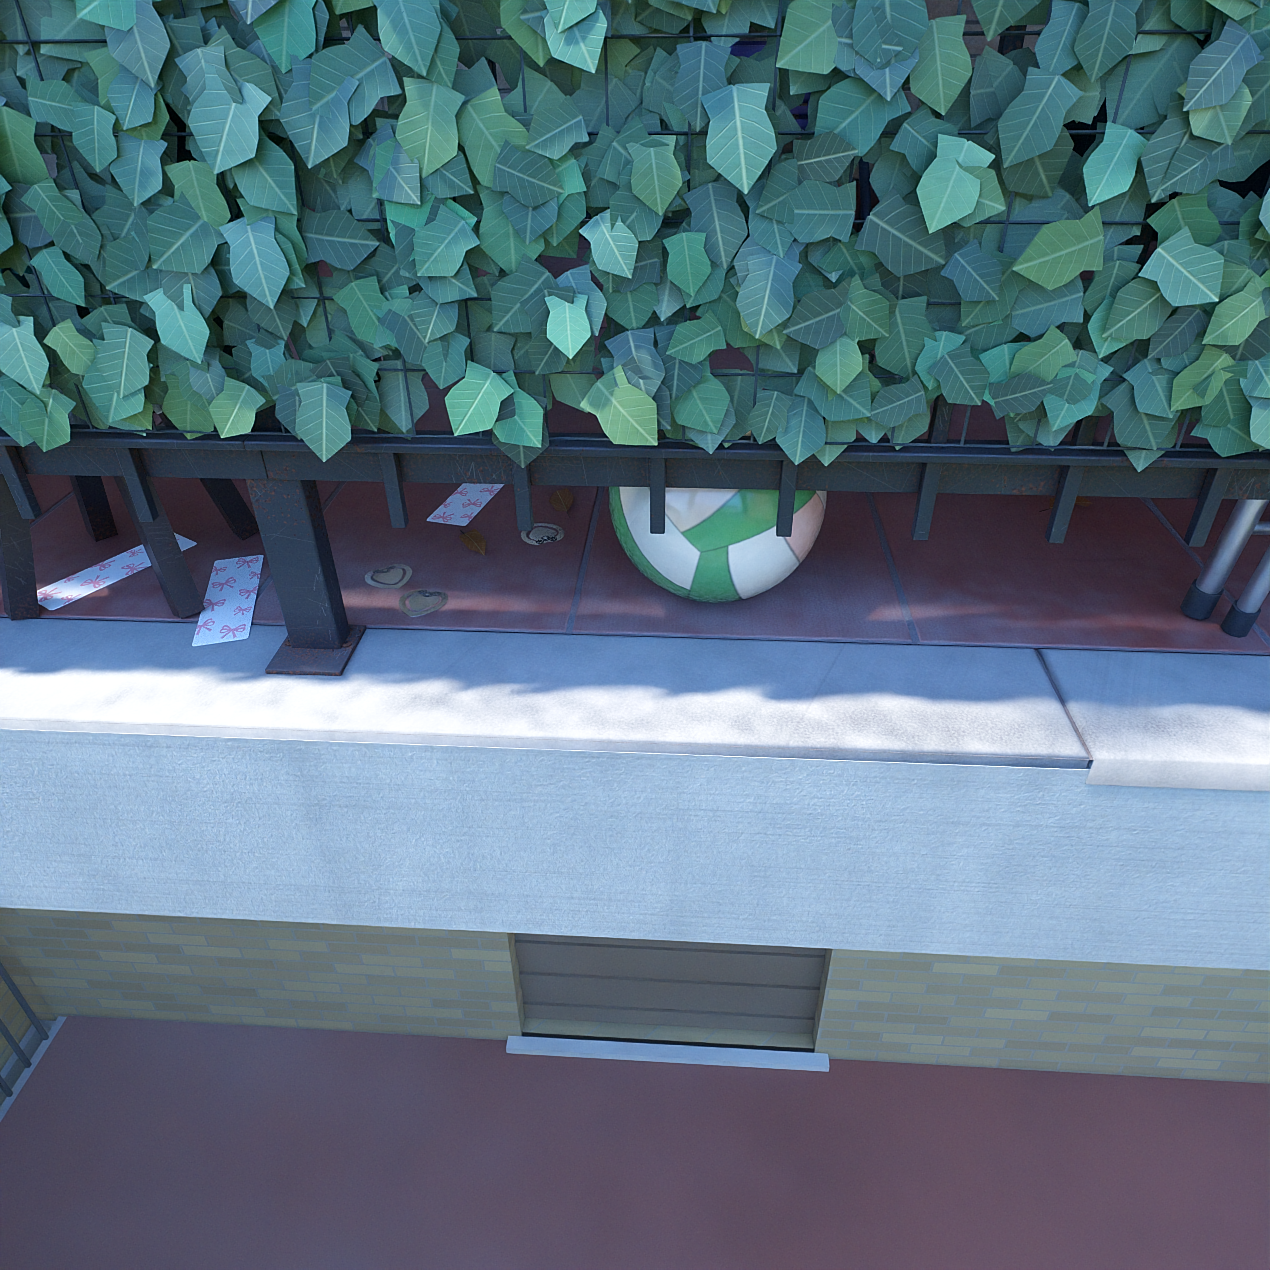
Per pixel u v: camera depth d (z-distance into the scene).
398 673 0.827
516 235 0.591
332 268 0.622
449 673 0.826
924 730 0.756
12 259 0.638
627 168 0.559
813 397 0.633
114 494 1.136
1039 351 0.604
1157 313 0.585
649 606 0.915
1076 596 0.923
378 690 0.807
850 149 0.542
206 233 0.599
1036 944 0.862
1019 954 0.872
